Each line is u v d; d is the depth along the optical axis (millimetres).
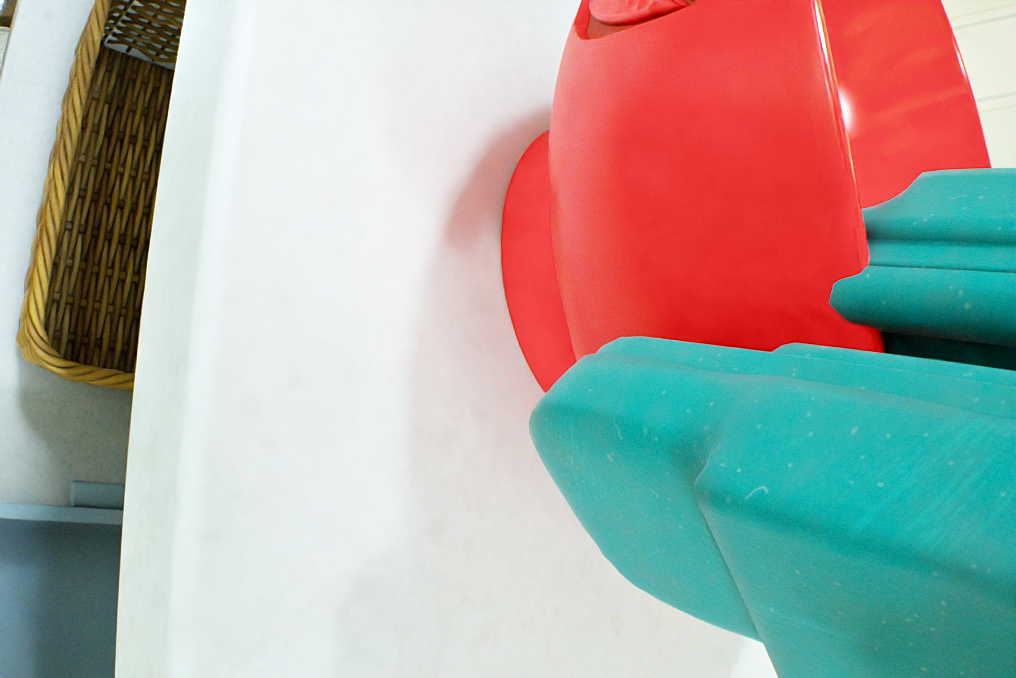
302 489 102
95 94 561
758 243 61
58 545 535
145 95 587
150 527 99
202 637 92
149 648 96
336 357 106
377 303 110
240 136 99
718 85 63
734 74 61
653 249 72
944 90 122
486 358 123
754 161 60
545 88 136
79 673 537
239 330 97
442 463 116
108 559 557
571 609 133
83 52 464
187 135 106
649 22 71
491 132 127
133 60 581
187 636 92
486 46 128
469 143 123
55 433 542
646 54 71
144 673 97
